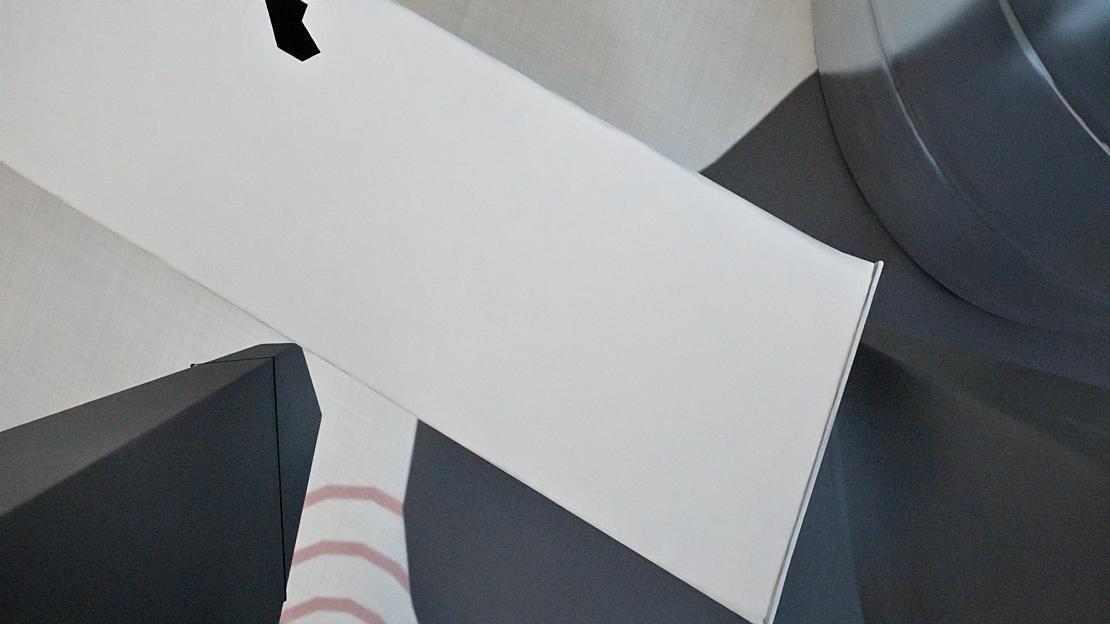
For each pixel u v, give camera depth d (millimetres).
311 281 78
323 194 79
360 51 80
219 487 72
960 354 77
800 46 250
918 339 85
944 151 188
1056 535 51
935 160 194
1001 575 58
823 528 238
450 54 79
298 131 79
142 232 79
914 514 73
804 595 236
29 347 252
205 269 79
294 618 242
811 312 76
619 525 75
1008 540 57
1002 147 167
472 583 241
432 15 255
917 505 72
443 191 78
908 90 190
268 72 80
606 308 77
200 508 68
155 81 81
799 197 246
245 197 79
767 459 75
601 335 77
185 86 80
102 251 254
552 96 79
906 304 242
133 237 79
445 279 78
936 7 167
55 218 255
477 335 77
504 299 77
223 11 81
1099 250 168
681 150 249
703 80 250
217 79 80
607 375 76
